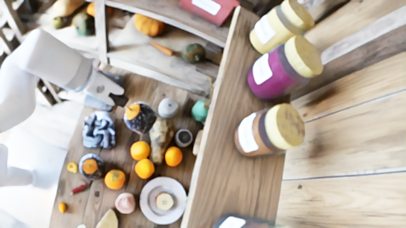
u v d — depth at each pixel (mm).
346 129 312
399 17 150
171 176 797
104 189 685
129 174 731
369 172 254
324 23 396
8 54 549
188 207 287
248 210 322
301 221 363
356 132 290
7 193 631
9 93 186
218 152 307
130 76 750
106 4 445
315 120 392
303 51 239
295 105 466
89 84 317
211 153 302
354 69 296
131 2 451
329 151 341
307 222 349
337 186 308
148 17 688
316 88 397
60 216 605
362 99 284
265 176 342
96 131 650
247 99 340
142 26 704
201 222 287
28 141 696
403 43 179
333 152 332
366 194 251
